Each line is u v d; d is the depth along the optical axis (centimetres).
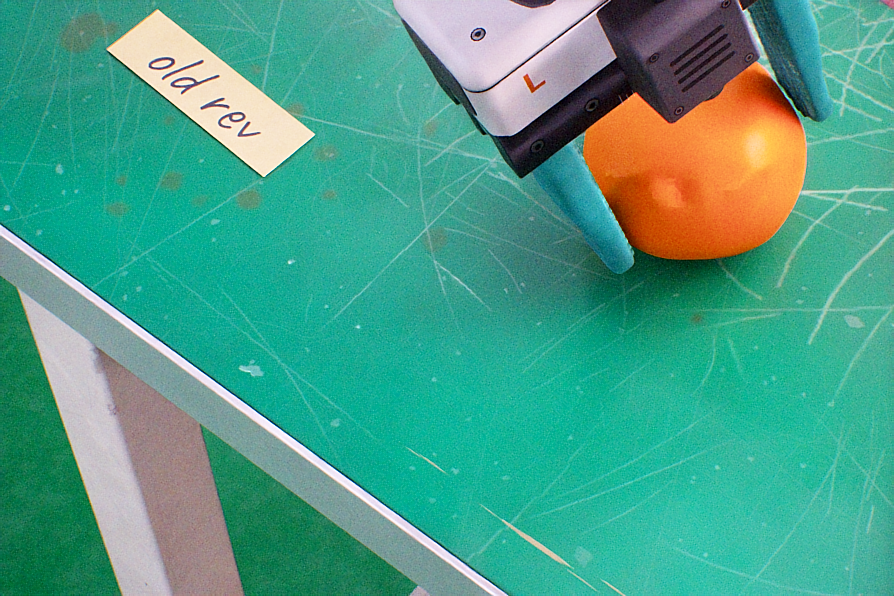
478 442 80.8
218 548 116.8
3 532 172.0
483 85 71.2
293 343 83.1
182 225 85.8
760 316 82.7
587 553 78.5
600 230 79.8
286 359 82.8
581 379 81.8
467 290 83.8
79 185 87.0
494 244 84.7
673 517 79.0
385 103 88.1
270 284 84.4
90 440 107.2
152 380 85.7
